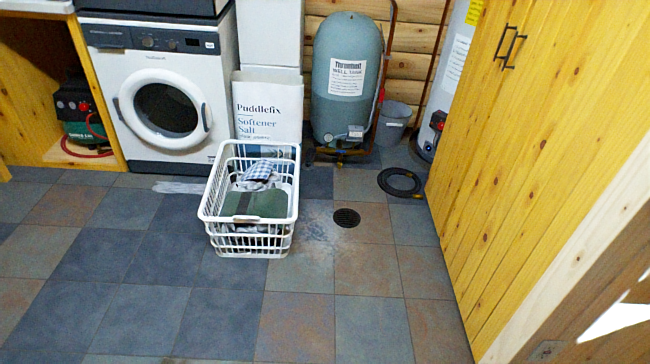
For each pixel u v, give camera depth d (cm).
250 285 163.9
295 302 158.9
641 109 72.3
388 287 167.7
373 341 148.0
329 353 143.2
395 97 257.2
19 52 194.9
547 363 106.6
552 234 96.4
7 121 195.4
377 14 223.2
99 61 171.7
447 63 203.2
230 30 184.4
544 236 99.6
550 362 106.2
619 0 79.2
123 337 142.8
